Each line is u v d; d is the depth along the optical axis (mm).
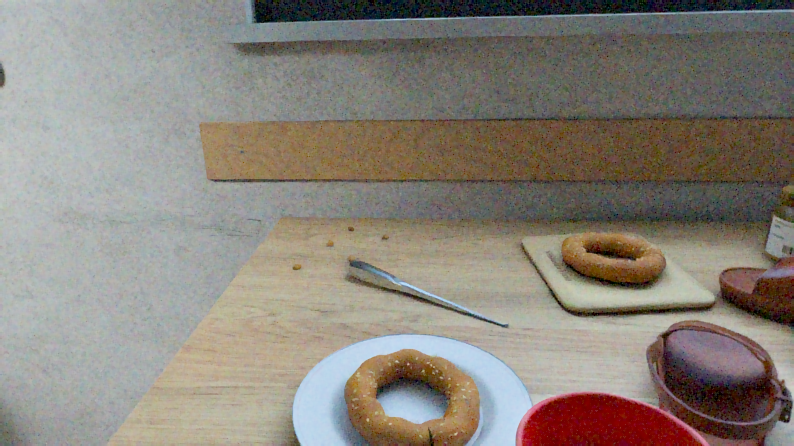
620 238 708
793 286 565
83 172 969
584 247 709
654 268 636
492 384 477
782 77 792
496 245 793
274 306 647
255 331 597
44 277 1062
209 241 994
